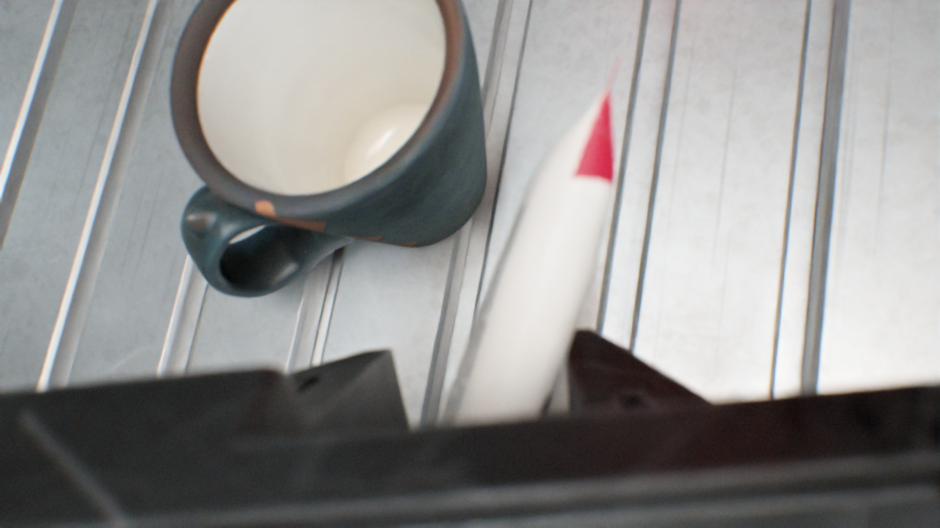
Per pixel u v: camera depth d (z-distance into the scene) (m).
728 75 0.184
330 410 0.067
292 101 0.171
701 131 0.182
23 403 0.055
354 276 0.199
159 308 0.213
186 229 0.152
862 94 0.174
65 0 0.257
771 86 0.180
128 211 0.225
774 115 0.178
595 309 0.179
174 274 0.215
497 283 0.084
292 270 0.179
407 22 0.158
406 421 0.106
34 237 0.232
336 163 0.189
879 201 0.167
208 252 0.153
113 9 0.246
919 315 0.160
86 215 0.229
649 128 0.199
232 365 0.202
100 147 0.234
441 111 0.123
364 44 0.170
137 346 0.212
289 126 0.171
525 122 0.196
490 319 0.083
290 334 0.200
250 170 0.148
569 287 0.081
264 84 0.162
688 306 0.173
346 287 0.199
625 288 0.190
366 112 0.191
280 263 0.179
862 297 0.164
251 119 0.159
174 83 0.140
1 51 0.256
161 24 0.247
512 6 0.219
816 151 0.185
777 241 0.171
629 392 0.084
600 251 0.182
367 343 0.193
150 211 0.222
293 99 0.171
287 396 0.055
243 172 0.143
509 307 0.081
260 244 0.181
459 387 0.086
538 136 0.194
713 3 0.189
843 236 0.168
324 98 0.179
